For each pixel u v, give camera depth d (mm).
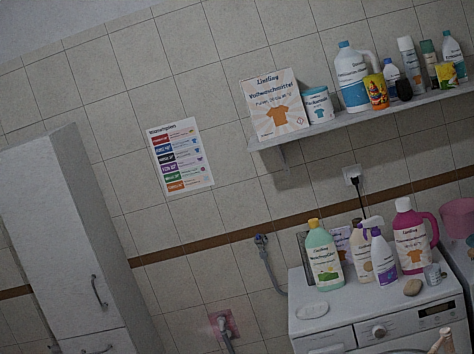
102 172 2490
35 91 2415
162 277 2603
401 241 2010
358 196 2430
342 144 2376
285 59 2301
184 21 2290
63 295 2321
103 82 2383
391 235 2466
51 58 2370
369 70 2285
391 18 2219
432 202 2411
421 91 2163
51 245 2263
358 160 2389
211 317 2637
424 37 2228
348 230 2266
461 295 1847
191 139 2420
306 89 2327
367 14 2224
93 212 2361
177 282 2604
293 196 2453
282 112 2190
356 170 2369
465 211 2283
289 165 2418
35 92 2416
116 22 2310
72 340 2378
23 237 2264
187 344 2689
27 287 2679
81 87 2395
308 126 2209
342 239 2281
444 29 2211
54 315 2352
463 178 2370
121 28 2315
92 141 2456
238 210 2488
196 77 2349
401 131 2341
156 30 2308
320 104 2188
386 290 2000
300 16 2249
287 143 2394
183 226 2528
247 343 2662
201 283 2595
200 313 2638
